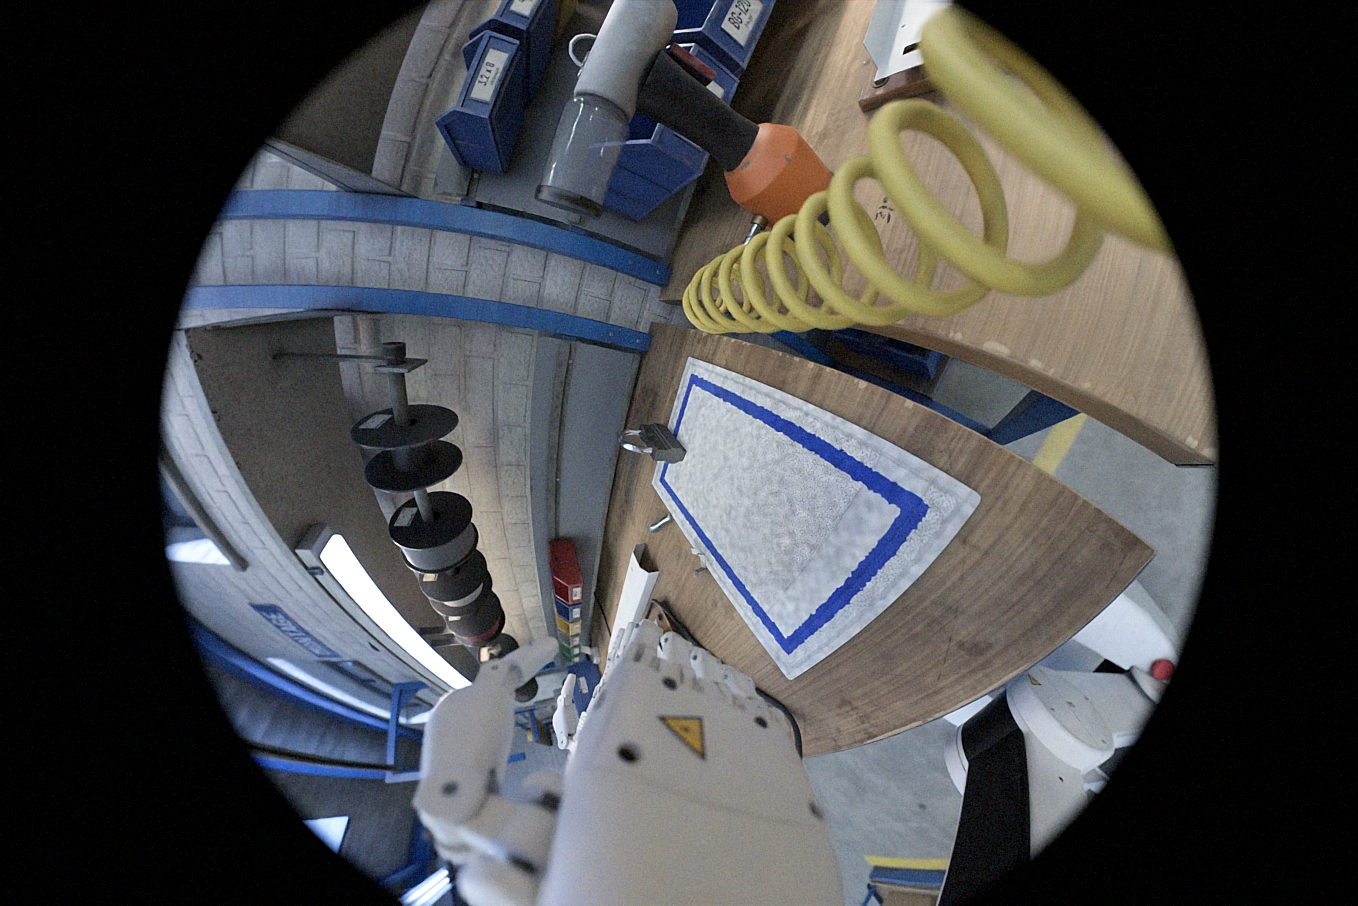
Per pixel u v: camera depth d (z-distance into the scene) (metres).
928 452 0.126
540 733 1.721
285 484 0.136
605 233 0.341
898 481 0.140
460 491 0.515
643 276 0.418
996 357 0.090
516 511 0.632
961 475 0.108
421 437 0.240
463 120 0.098
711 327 0.194
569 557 0.626
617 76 0.065
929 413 0.125
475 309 0.310
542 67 0.118
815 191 0.144
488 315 0.327
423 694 0.857
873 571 0.148
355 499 0.293
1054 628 0.051
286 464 0.139
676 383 0.405
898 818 0.381
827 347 0.890
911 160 0.095
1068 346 0.053
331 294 0.160
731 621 0.276
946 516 0.112
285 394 0.130
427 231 0.235
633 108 0.088
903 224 0.118
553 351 0.417
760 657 0.232
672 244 0.461
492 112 0.102
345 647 0.456
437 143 0.157
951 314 0.051
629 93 0.077
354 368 0.266
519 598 0.820
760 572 0.240
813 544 0.193
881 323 0.078
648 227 0.365
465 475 0.505
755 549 0.248
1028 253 0.058
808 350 0.720
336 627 0.411
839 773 0.683
